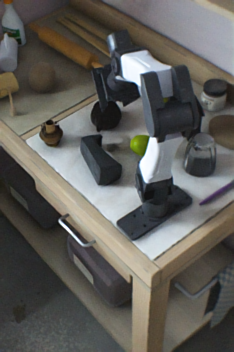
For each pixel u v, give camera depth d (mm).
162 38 1740
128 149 1509
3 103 1700
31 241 2124
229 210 1333
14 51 1796
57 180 1457
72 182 1444
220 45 1571
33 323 2045
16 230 2357
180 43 1714
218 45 1578
